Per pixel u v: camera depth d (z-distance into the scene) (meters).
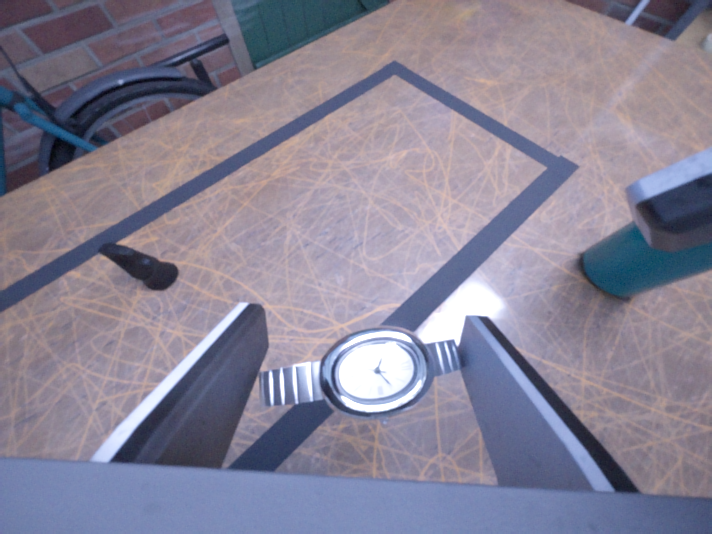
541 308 0.322
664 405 0.277
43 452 0.268
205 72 0.900
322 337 0.312
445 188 0.402
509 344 0.078
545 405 0.057
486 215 0.381
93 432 0.275
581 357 0.298
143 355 0.307
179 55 0.831
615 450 0.261
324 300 0.331
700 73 0.510
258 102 0.495
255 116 0.479
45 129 0.600
